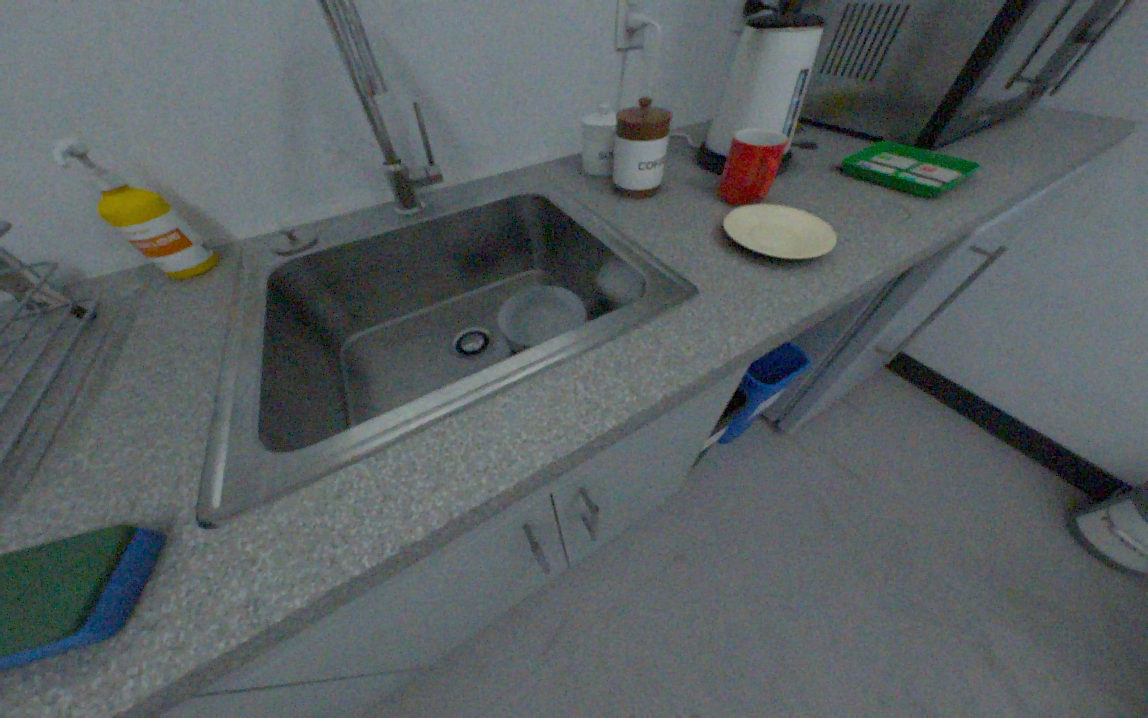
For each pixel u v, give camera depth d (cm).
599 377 34.8
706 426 65.9
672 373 34.8
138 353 39.8
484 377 35.1
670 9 69.8
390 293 63.5
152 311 45.0
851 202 57.4
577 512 57.8
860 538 102.4
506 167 72.8
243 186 54.0
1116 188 83.4
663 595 95.0
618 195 62.6
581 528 66.6
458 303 69.8
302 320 53.6
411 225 58.5
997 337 111.7
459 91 60.5
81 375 37.8
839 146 74.5
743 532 104.7
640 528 106.6
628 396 33.1
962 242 64.1
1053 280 97.2
